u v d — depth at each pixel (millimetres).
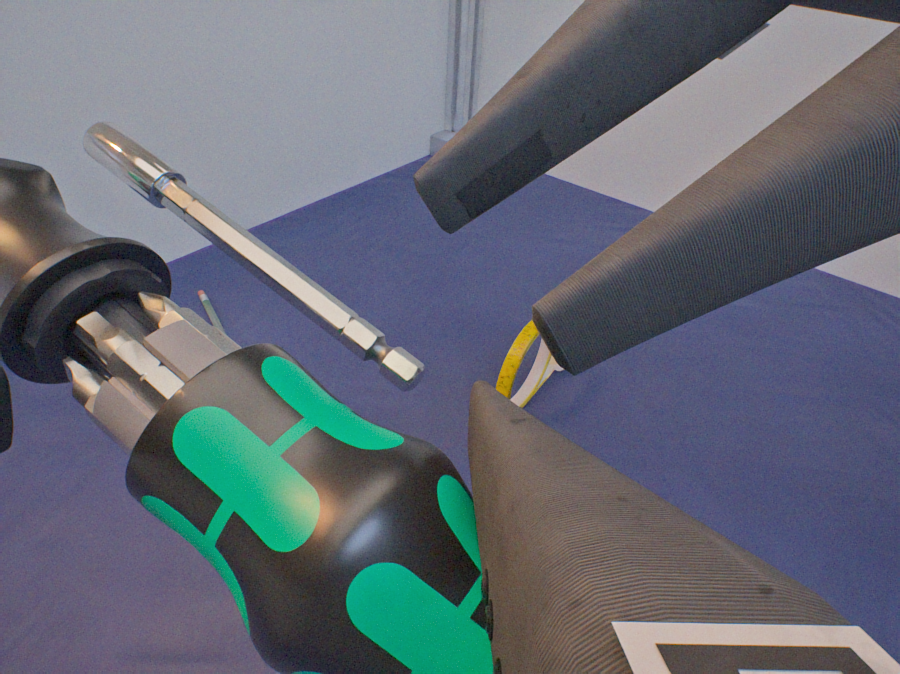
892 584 416
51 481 445
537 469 55
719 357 606
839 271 743
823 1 125
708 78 733
